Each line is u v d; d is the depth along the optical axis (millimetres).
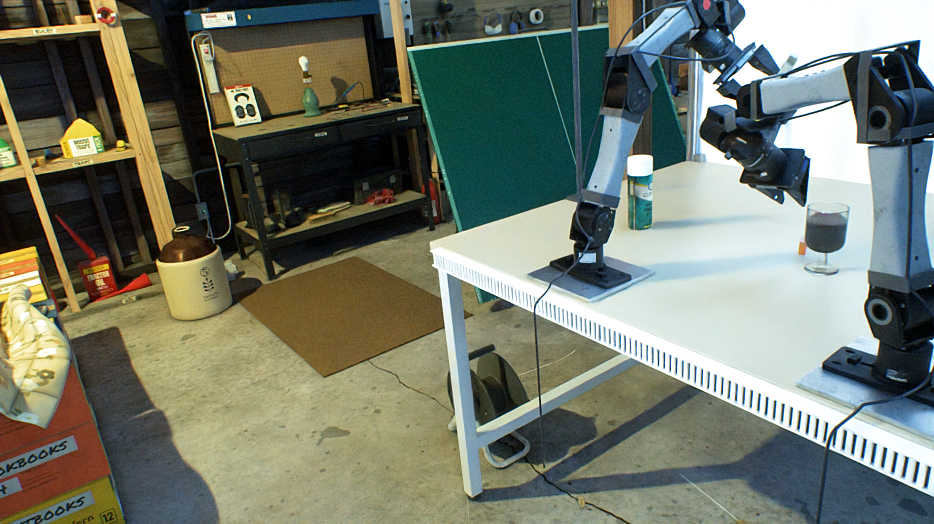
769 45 1969
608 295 1321
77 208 4047
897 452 823
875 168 874
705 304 1243
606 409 2403
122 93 3562
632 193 1633
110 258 4228
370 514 2007
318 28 4340
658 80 3803
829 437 857
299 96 4375
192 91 4275
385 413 2514
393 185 4602
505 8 5434
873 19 1723
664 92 3801
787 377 989
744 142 1108
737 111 1156
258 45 4140
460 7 5178
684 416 2320
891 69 874
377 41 4851
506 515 1949
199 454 2379
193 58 3938
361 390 2688
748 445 2142
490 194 3327
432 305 3392
